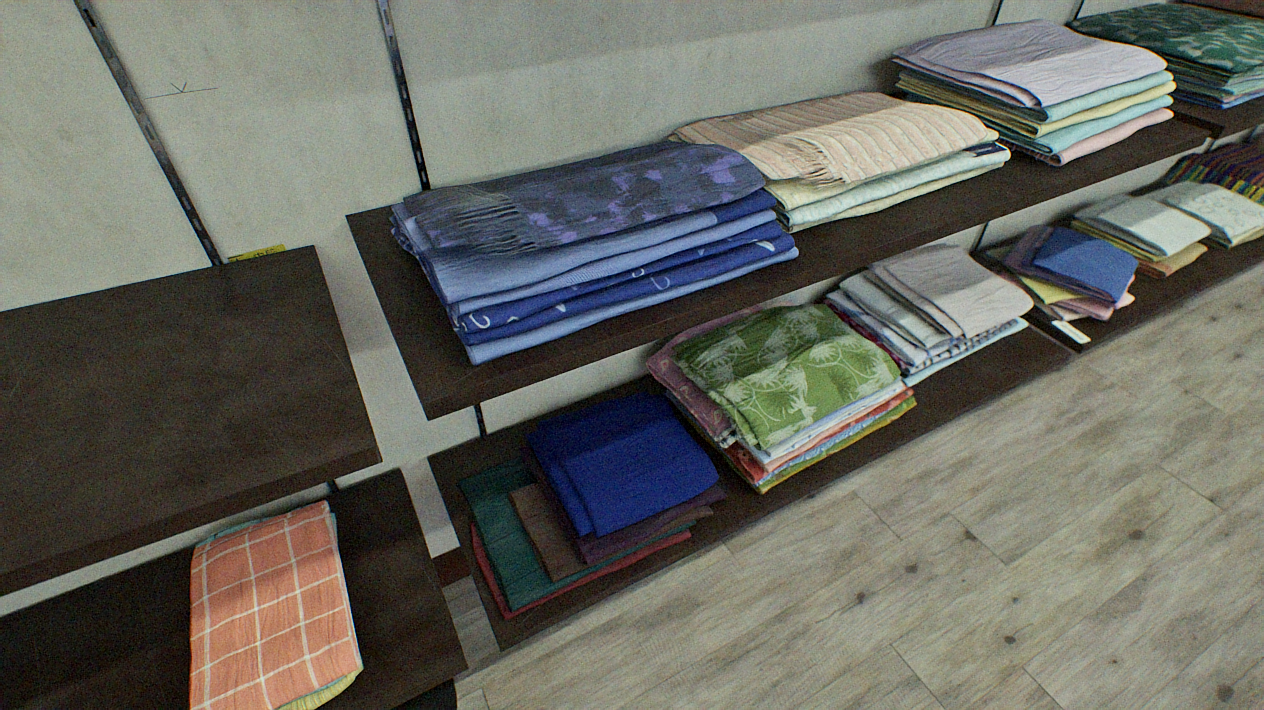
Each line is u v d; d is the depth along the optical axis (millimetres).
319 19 623
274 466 493
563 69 774
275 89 640
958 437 1589
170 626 823
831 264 673
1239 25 1139
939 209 761
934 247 1313
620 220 563
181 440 509
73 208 616
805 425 965
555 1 723
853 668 1164
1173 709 1116
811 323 1097
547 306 549
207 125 630
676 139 846
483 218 533
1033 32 982
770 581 1291
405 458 1030
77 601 847
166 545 902
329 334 616
